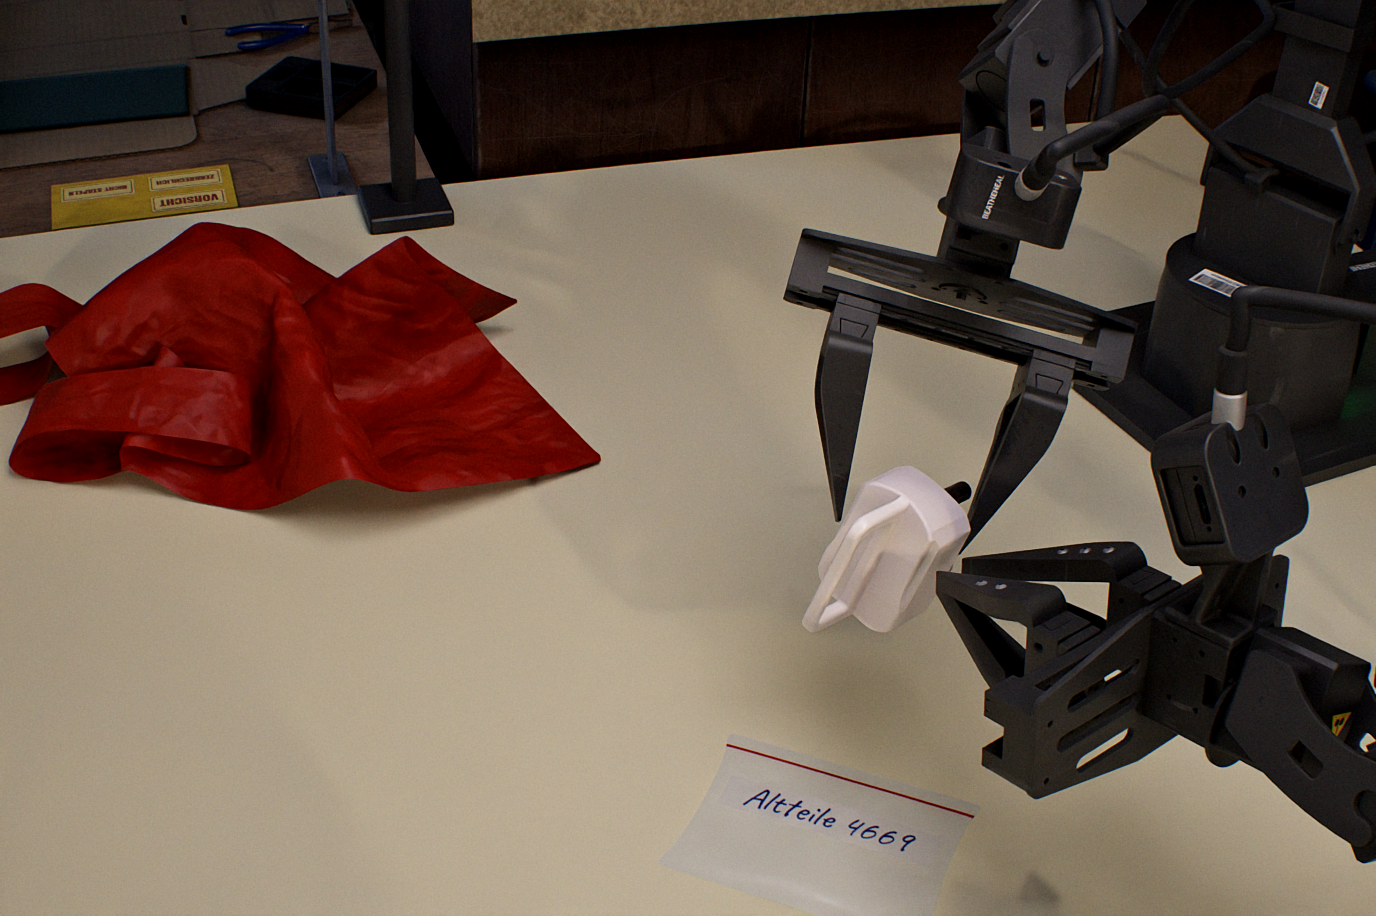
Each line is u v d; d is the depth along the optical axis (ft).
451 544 3.033
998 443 2.509
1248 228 3.335
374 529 3.061
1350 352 3.334
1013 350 2.452
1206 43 5.352
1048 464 3.302
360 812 2.494
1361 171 3.163
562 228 4.053
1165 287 3.416
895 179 4.343
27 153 4.750
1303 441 3.344
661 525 3.100
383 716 2.664
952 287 2.483
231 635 2.808
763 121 5.036
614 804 2.527
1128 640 2.013
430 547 3.024
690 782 2.570
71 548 2.983
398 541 3.035
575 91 4.804
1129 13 2.497
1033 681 2.015
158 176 4.650
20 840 2.413
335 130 4.937
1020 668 2.209
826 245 2.451
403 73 3.874
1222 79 5.447
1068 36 2.479
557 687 2.735
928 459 3.302
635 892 2.388
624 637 2.841
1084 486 3.244
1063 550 2.270
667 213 4.135
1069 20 2.480
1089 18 2.487
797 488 3.208
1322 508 3.210
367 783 2.543
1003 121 2.591
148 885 2.357
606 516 3.117
